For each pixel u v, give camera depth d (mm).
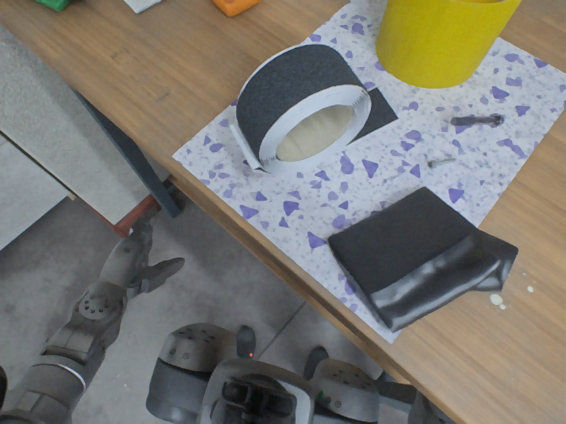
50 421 326
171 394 495
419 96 447
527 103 442
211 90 455
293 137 397
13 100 721
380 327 346
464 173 407
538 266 367
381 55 458
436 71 424
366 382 536
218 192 400
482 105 441
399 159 414
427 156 415
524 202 394
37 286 1267
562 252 373
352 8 504
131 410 1121
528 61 466
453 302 355
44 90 756
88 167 982
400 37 412
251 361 482
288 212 391
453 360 335
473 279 333
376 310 337
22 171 1117
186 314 1227
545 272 365
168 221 1354
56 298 1251
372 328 346
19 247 1321
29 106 753
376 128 421
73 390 360
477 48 398
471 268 338
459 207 391
